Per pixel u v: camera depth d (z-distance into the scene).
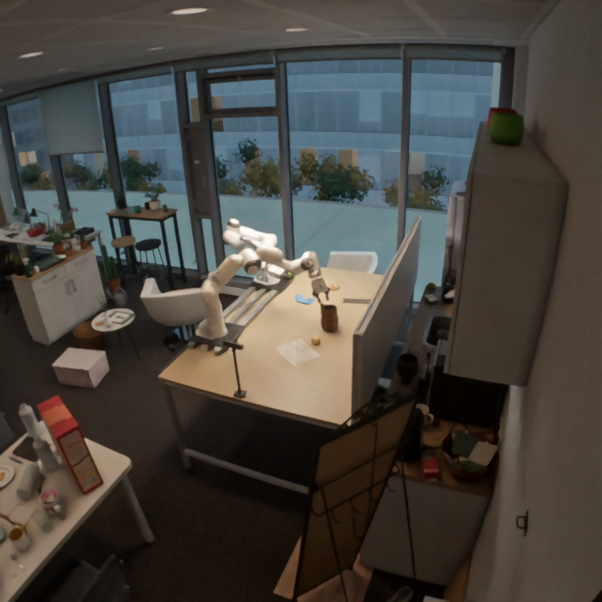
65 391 3.894
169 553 2.465
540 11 1.623
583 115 1.033
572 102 1.181
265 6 1.769
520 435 1.437
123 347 4.564
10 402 3.714
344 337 3.040
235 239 3.370
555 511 0.803
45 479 2.068
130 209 5.582
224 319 3.290
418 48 3.735
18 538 1.690
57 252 4.805
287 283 3.807
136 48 2.903
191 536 2.586
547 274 1.326
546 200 1.233
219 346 2.897
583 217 0.988
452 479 1.877
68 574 1.846
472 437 1.970
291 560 2.442
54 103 5.622
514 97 3.432
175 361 2.832
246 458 3.197
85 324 4.680
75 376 3.922
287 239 5.234
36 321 4.502
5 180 6.773
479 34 2.777
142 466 3.109
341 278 3.891
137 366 4.265
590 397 0.747
